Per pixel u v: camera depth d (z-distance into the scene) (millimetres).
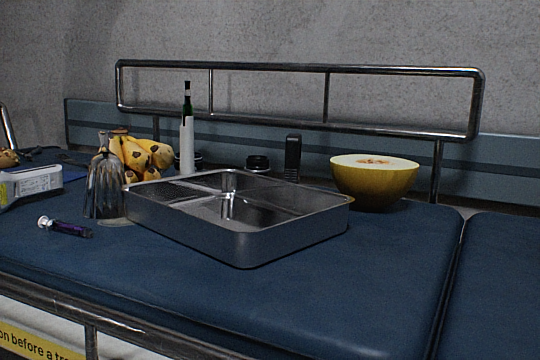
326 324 429
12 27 1577
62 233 639
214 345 395
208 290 487
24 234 630
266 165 953
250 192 837
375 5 1028
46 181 794
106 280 523
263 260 550
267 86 1183
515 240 682
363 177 752
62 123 1551
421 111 1024
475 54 956
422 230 711
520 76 926
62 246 593
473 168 976
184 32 1267
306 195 747
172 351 402
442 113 1005
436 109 1009
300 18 1111
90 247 592
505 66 935
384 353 395
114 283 517
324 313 448
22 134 1655
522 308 475
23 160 1132
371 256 599
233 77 1223
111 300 520
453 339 415
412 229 714
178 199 792
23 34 1559
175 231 614
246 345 444
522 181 939
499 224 761
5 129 1329
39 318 566
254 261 539
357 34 1057
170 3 1271
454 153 988
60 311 464
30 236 624
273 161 1190
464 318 455
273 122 1068
